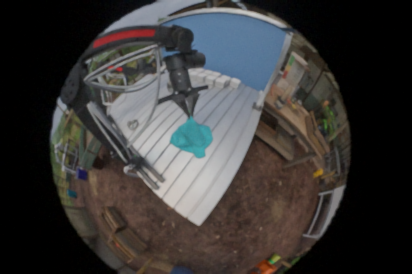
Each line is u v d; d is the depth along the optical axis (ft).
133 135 1.331
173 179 1.070
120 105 1.739
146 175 1.022
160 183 1.047
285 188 3.363
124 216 2.879
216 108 1.552
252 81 1.672
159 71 0.436
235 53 1.271
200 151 1.163
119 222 2.369
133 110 1.604
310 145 1.647
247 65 1.389
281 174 3.708
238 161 1.145
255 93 1.746
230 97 1.630
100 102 0.905
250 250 2.108
